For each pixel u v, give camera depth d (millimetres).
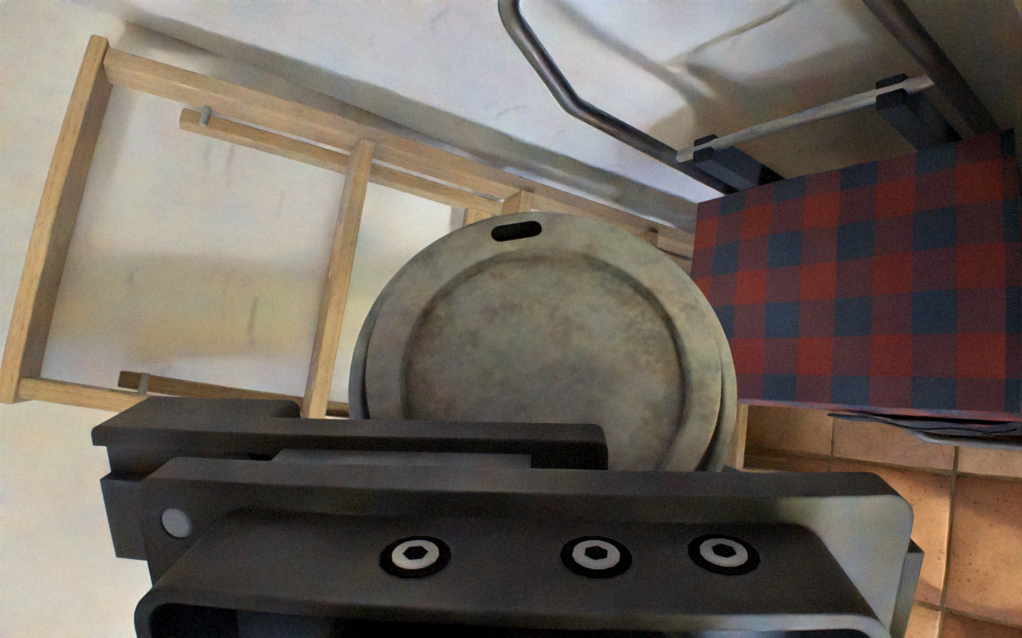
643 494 77
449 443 95
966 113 434
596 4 604
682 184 1019
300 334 850
